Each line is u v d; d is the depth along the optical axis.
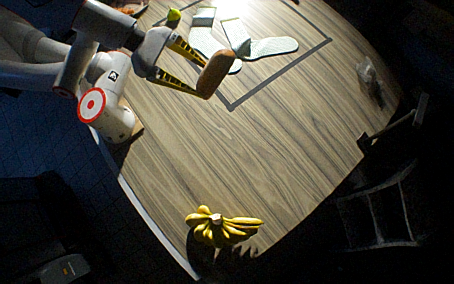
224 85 0.851
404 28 1.376
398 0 1.197
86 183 1.549
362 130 0.811
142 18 0.946
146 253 1.437
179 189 0.765
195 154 0.792
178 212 0.747
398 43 1.523
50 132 1.650
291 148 0.796
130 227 1.481
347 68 0.876
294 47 0.887
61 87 0.355
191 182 0.770
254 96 0.840
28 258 1.012
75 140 1.630
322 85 0.853
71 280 0.934
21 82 0.380
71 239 1.280
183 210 0.748
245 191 0.763
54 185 1.479
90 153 1.605
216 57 0.444
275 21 0.929
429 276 1.320
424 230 0.737
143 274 1.392
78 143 1.624
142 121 0.820
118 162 0.785
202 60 0.509
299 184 0.767
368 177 1.555
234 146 0.798
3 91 1.645
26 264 0.989
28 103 1.737
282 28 0.919
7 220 1.044
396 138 1.627
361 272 1.354
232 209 0.749
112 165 0.785
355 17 1.155
